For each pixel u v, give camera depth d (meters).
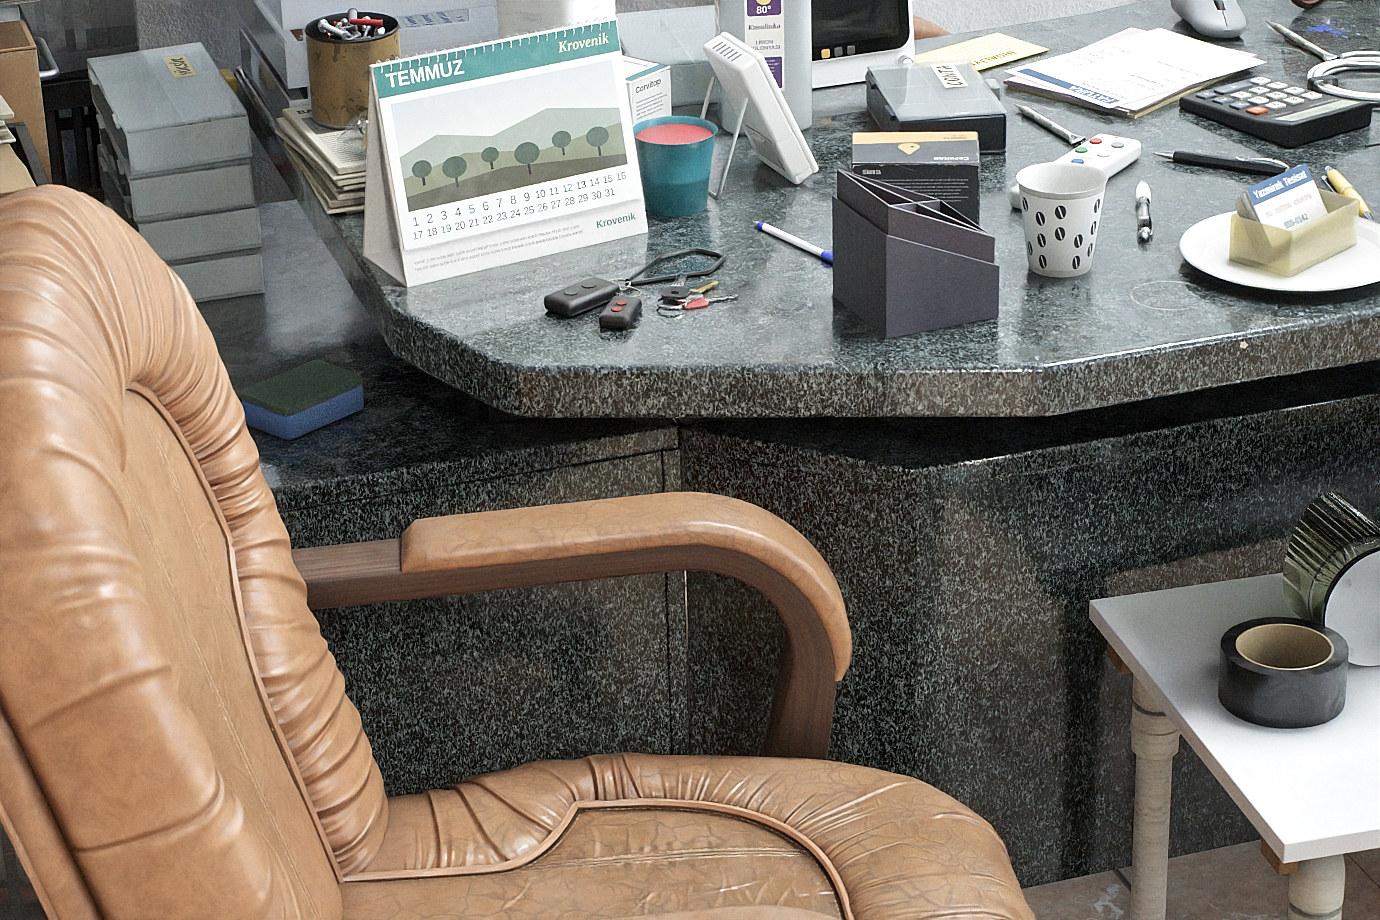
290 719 2.290
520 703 2.882
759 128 2.827
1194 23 3.191
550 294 2.585
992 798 2.891
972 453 2.747
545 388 2.492
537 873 2.349
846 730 2.868
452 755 2.881
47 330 1.915
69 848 1.908
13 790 1.869
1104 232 2.717
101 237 2.114
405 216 2.632
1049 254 2.618
